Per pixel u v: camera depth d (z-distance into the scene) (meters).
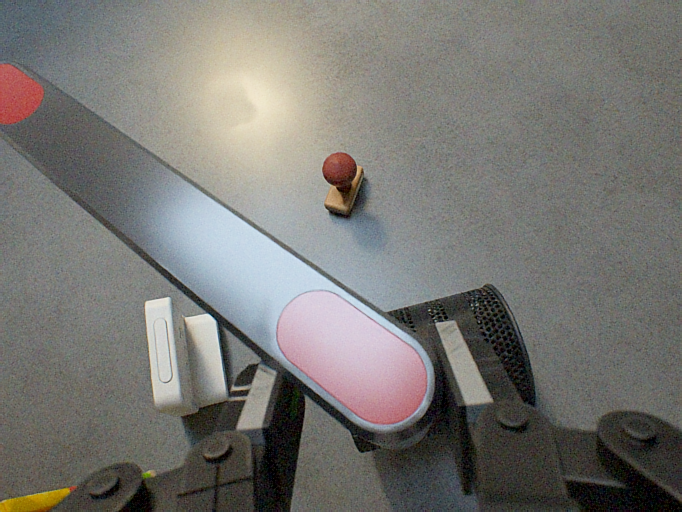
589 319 0.402
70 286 0.474
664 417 0.368
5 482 0.413
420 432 0.098
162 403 0.335
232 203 0.485
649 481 0.063
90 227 0.496
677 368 0.380
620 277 0.411
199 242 0.120
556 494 0.062
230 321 0.109
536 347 0.400
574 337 0.399
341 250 0.452
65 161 0.139
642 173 0.442
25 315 0.469
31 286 0.480
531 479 0.065
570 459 0.074
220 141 0.514
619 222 0.429
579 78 0.487
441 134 0.484
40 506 0.262
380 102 0.506
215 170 0.502
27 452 0.420
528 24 0.520
